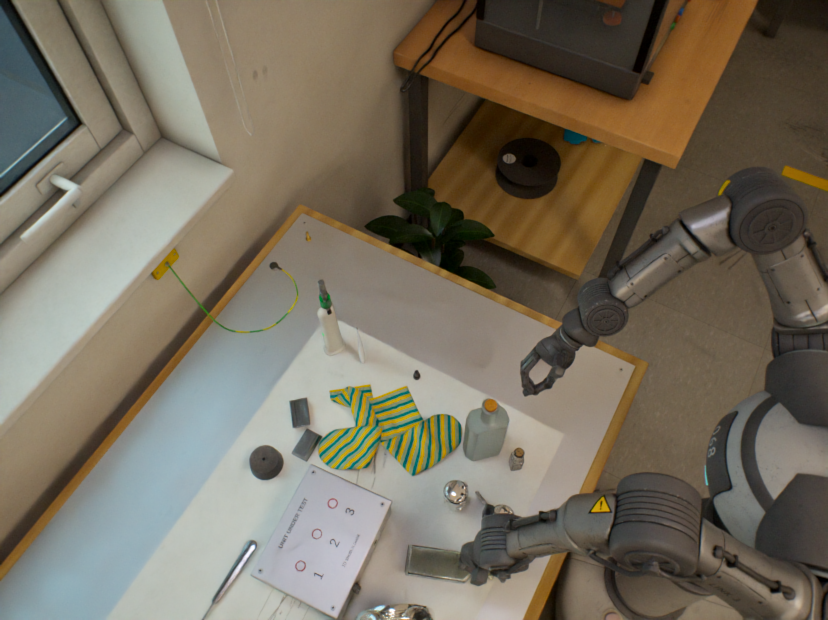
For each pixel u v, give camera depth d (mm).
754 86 2717
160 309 1271
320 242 1370
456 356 1234
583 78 1561
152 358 1316
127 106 1176
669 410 2023
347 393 1188
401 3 1599
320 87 1438
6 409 1006
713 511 1082
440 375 1214
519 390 1198
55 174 1121
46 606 1030
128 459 1146
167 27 1007
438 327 1265
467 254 2324
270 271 1336
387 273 1329
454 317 1276
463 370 1219
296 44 1296
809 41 2849
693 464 1939
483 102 2478
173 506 1104
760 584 694
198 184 1222
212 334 1266
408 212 2265
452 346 1245
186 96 1130
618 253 1840
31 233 1061
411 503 1099
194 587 1040
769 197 775
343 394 1185
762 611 709
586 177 2196
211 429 1171
